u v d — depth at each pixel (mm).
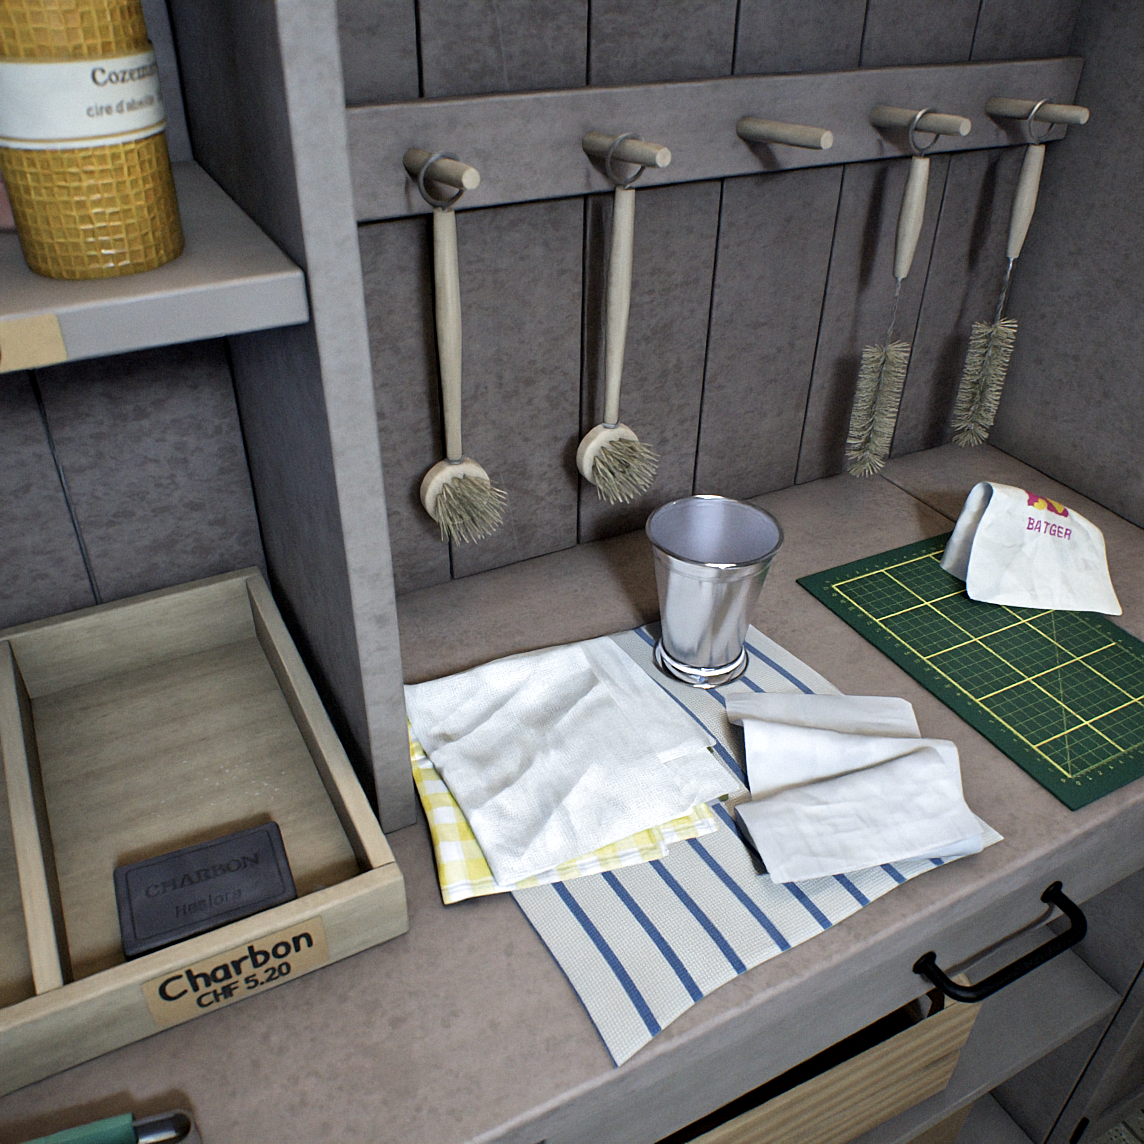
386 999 508
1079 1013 1019
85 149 372
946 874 576
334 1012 502
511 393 744
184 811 592
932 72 752
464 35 602
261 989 508
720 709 686
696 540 717
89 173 377
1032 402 955
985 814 613
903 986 668
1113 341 863
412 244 652
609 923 545
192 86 528
